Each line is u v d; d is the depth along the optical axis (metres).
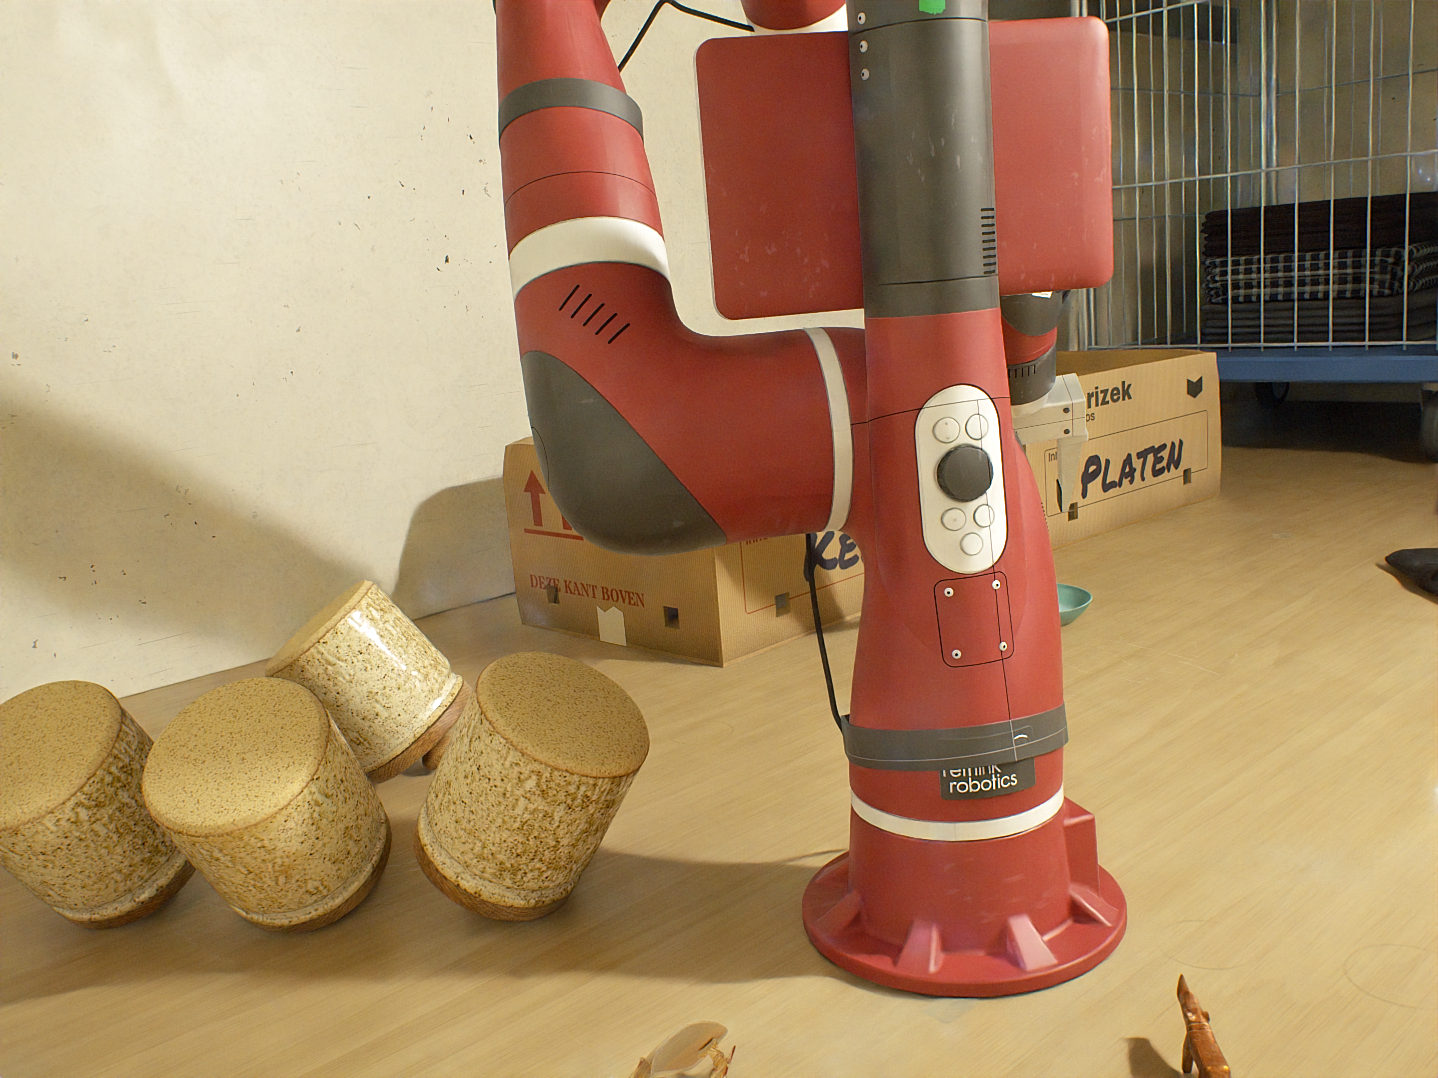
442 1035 0.768
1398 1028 0.699
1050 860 0.797
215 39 1.507
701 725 1.255
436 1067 0.737
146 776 0.838
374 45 1.639
